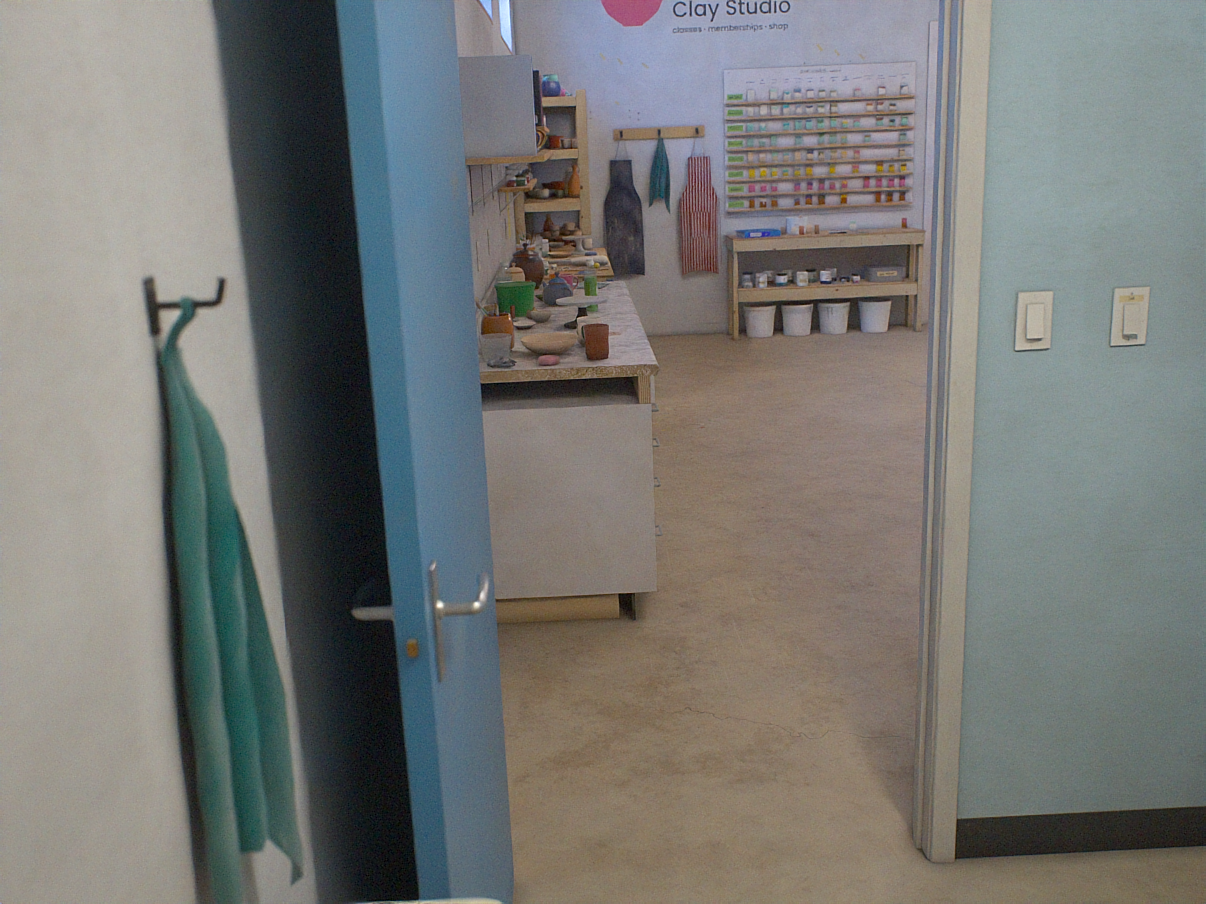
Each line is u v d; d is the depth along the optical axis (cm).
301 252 161.0
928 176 938.2
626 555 390.3
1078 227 224.7
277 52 152.7
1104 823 258.5
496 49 653.4
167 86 109.8
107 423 92.3
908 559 441.6
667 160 925.2
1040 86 217.7
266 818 111.6
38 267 81.6
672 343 927.6
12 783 74.7
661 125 923.5
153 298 102.8
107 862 88.5
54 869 79.8
